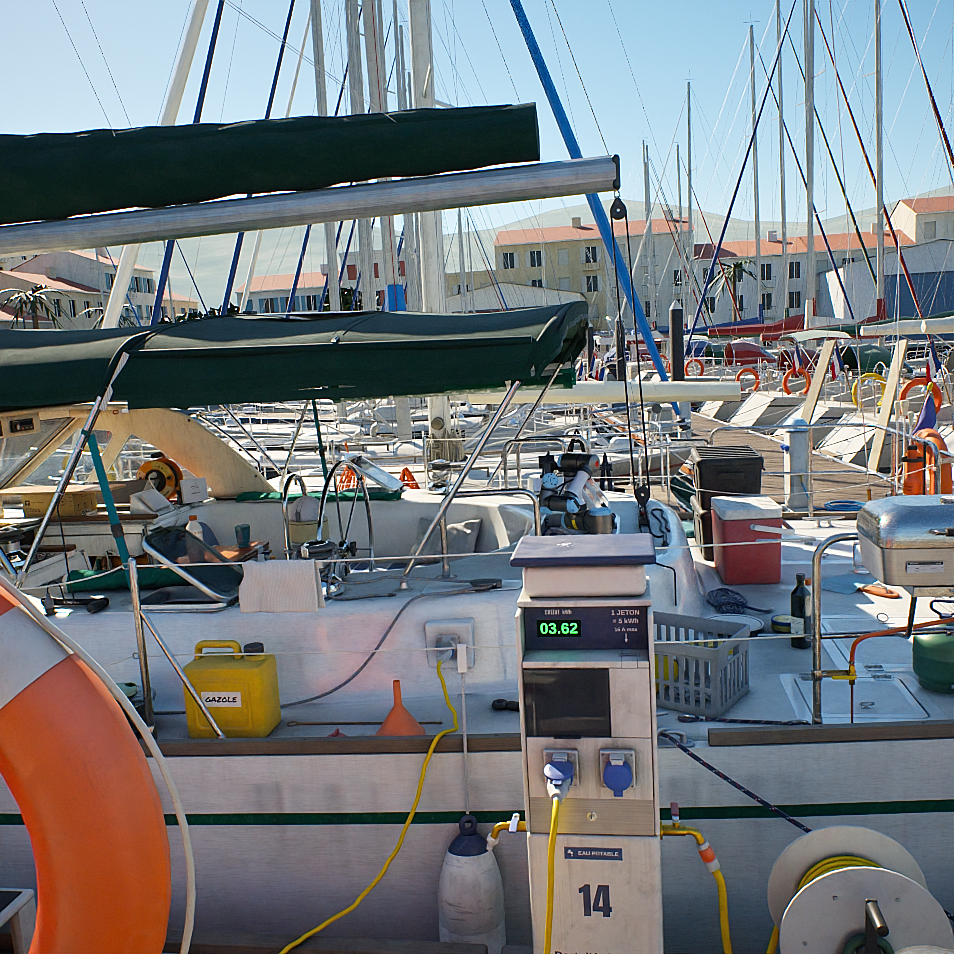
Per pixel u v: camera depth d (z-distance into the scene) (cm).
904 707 295.8
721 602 407.5
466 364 329.3
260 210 448.5
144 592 368.9
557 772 194.8
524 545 215.8
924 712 291.3
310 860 291.6
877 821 276.4
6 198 462.6
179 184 449.3
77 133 460.6
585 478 366.2
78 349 355.7
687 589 384.7
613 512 481.4
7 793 298.7
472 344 328.4
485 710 313.4
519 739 279.9
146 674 294.6
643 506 438.2
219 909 298.6
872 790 275.0
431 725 303.5
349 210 442.7
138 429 612.4
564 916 210.2
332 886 292.5
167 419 607.1
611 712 201.3
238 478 613.3
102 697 95.4
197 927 301.3
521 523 498.3
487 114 423.8
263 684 298.8
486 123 422.0
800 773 275.2
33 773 91.7
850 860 215.6
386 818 286.6
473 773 282.1
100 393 344.5
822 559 490.6
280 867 293.0
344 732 301.9
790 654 350.3
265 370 338.3
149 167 446.3
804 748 274.0
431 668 332.4
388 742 283.3
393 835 287.4
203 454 611.4
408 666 332.1
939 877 278.8
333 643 332.6
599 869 207.2
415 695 329.8
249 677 296.1
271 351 338.2
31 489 565.2
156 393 343.4
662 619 333.7
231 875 295.2
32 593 378.1
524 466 815.3
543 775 205.9
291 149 434.6
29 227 469.3
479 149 425.7
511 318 356.2
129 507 580.9
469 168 434.2
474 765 281.7
